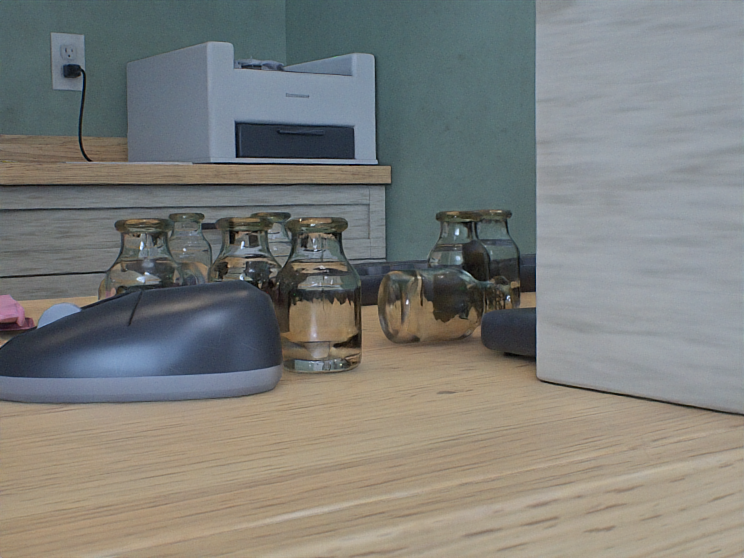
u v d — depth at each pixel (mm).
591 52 399
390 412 373
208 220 2071
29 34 2258
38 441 334
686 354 372
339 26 2424
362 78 2223
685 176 369
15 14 2240
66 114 2309
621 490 281
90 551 227
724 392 361
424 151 2209
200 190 2050
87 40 2328
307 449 318
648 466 293
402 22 2246
